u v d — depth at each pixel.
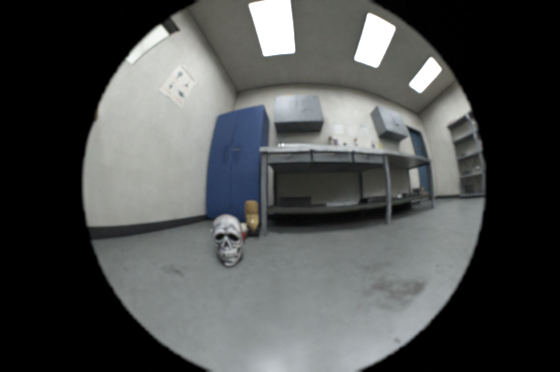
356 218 1.519
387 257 0.398
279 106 1.653
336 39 0.741
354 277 0.347
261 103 2.069
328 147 1.066
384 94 1.688
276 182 1.804
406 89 1.097
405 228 0.663
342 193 1.720
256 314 0.199
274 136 1.943
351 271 0.399
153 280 0.134
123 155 0.253
